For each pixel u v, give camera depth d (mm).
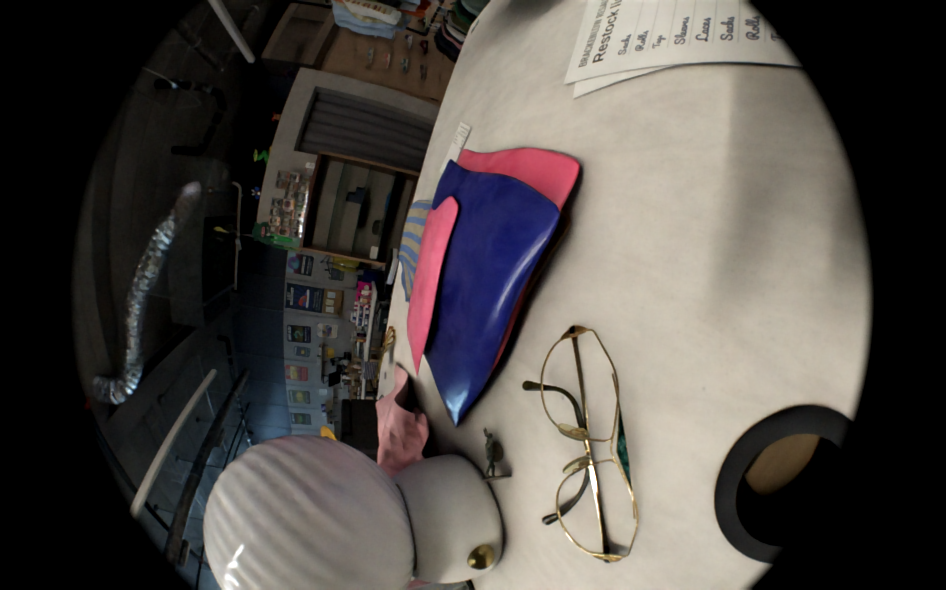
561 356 156
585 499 113
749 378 58
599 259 139
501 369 213
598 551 91
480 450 220
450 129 475
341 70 2735
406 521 153
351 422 597
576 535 108
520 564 136
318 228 3003
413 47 3029
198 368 2729
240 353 4414
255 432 5016
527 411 175
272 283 4461
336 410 6013
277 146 2391
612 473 104
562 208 171
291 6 1640
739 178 65
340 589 74
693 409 78
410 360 475
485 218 170
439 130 567
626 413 108
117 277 946
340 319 5410
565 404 145
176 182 1427
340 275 5126
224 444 3303
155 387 1393
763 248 58
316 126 2735
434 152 564
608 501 100
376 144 3236
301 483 116
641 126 111
